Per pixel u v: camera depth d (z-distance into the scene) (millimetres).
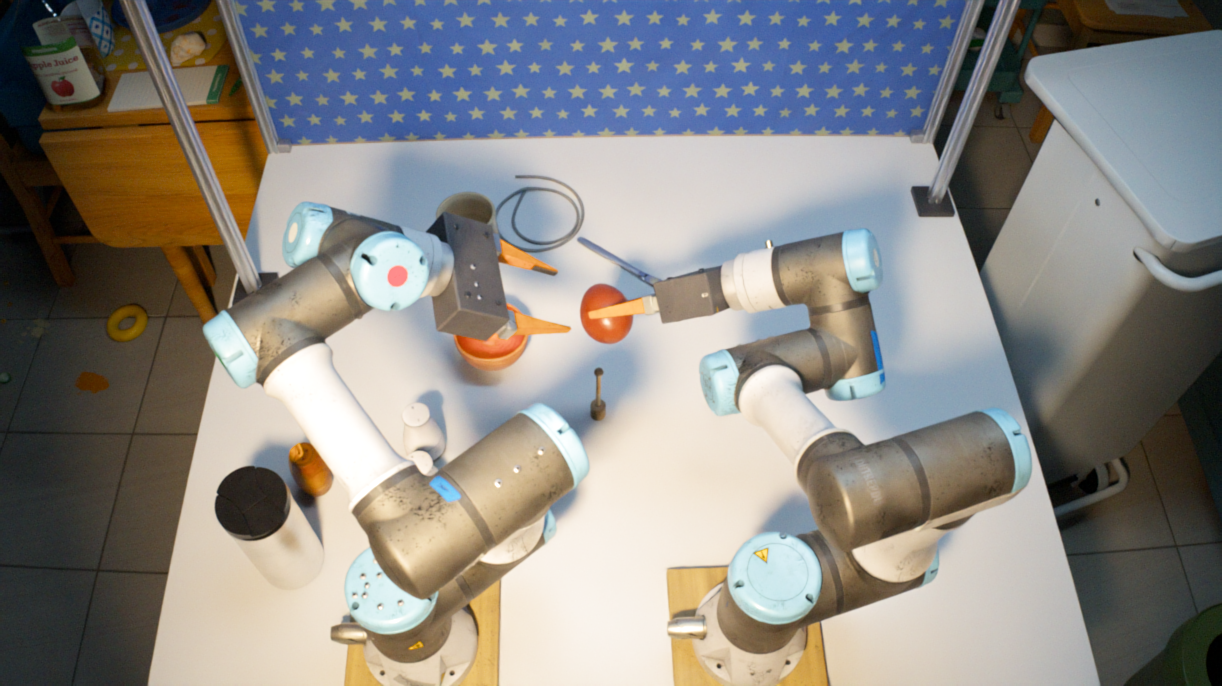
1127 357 1432
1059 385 1460
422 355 1288
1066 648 1047
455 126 1517
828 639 1060
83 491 1942
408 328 1314
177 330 2202
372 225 779
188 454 2004
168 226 1759
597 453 1202
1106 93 1298
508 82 1447
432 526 672
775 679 991
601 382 1265
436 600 882
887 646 1054
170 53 1650
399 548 662
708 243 1412
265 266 1379
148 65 991
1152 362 1492
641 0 1331
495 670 1020
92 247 2358
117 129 1577
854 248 875
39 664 1711
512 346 1280
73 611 1781
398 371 1272
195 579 1090
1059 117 1283
